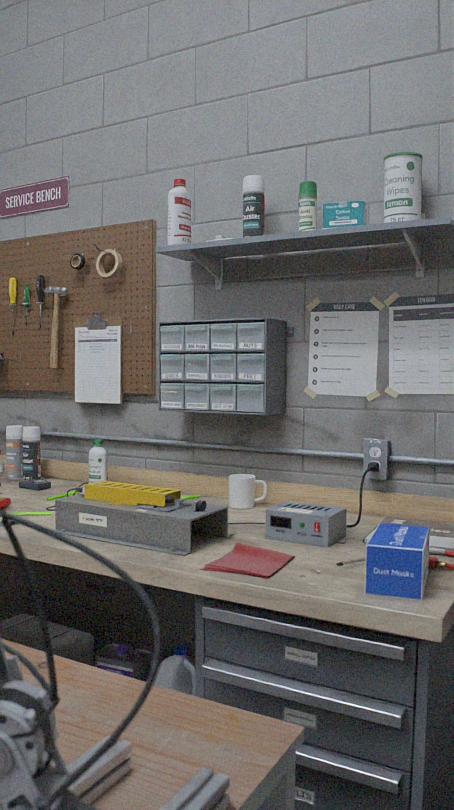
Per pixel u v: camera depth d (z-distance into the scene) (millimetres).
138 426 2354
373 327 1910
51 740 627
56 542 1577
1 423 2710
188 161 2206
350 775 1203
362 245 1897
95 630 2499
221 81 2129
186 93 2199
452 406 1810
